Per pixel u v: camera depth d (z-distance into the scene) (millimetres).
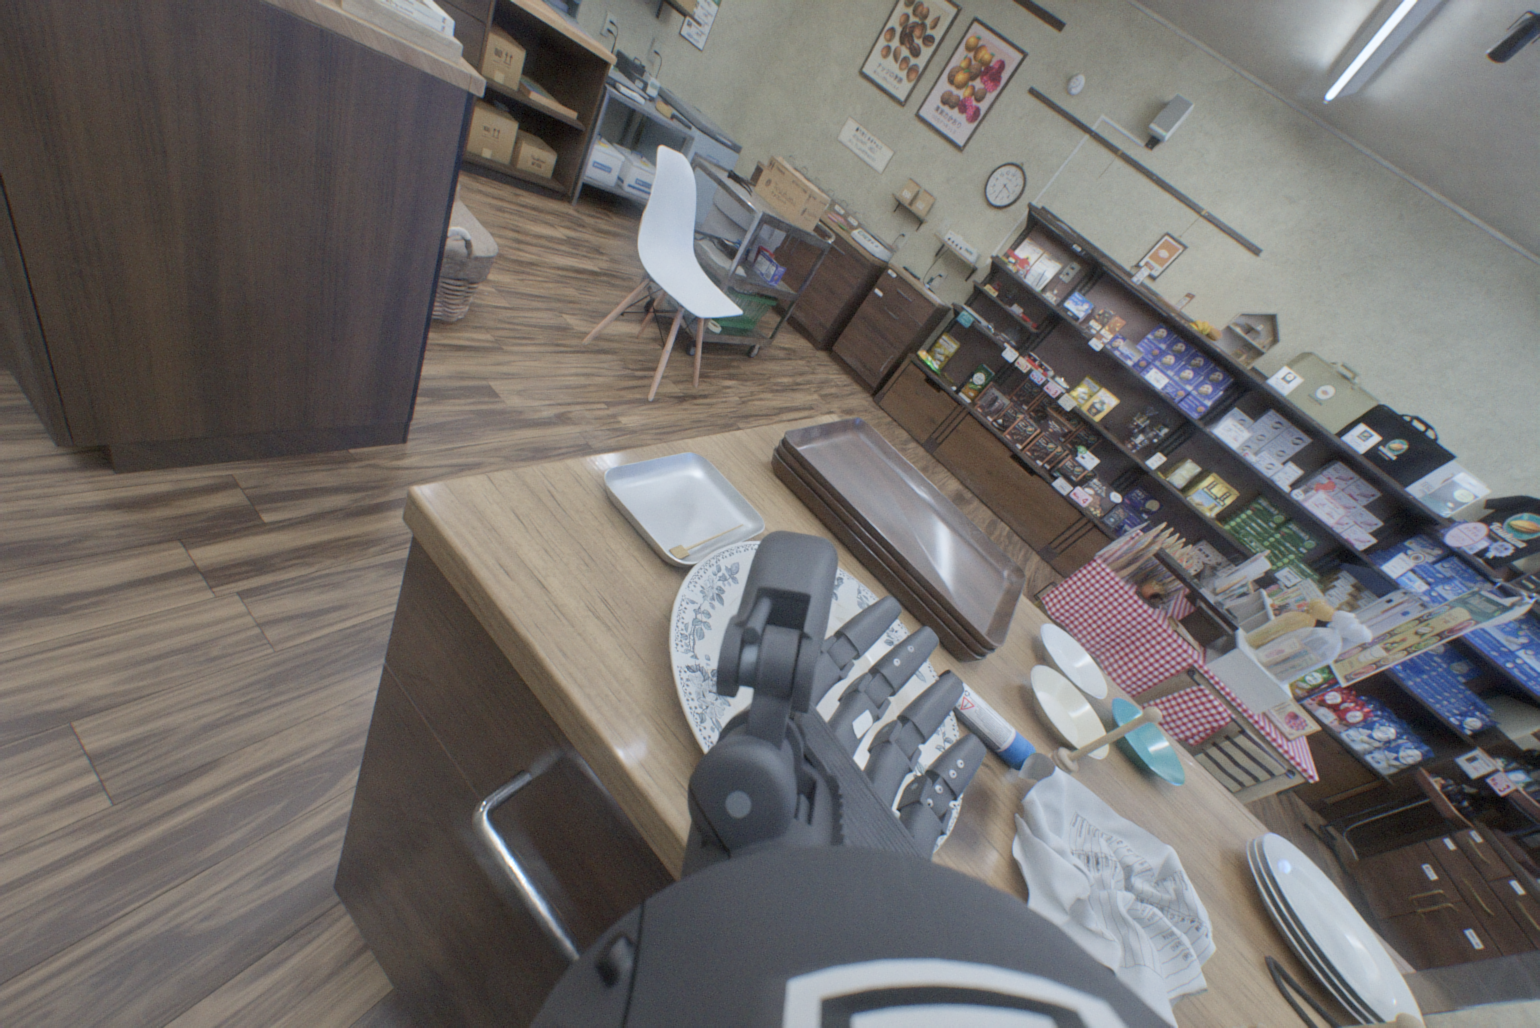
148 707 828
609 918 333
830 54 4124
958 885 52
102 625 862
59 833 703
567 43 3034
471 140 2826
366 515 1239
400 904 585
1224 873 516
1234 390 3403
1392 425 2879
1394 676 3131
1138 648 1839
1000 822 388
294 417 1173
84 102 686
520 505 339
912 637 214
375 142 924
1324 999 465
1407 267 2921
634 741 275
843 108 4178
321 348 1108
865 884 50
